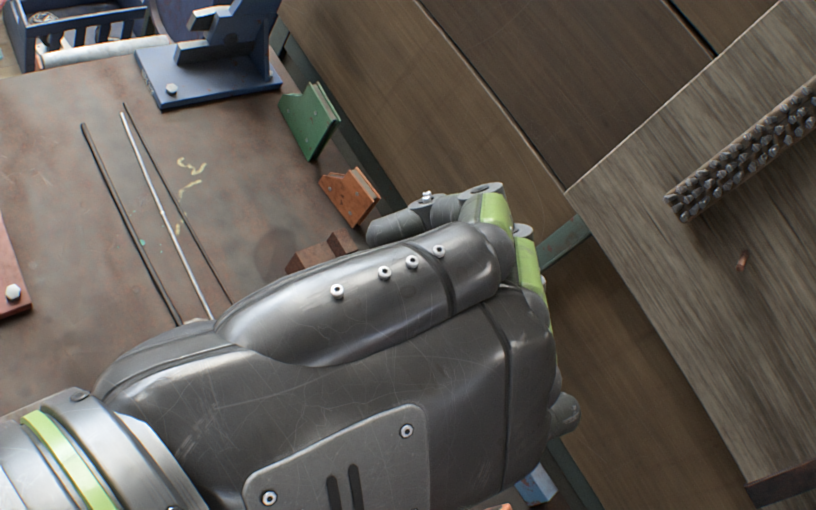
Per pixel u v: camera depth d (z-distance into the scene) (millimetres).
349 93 752
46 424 87
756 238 392
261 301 112
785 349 396
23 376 452
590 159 539
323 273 117
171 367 100
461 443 125
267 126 742
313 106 707
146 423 94
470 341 123
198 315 572
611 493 640
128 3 1608
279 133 747
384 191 788
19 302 470
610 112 508
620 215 472
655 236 454
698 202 403
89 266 535
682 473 561
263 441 99
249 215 662
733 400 440
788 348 394
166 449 91
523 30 543
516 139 592
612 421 611
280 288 114
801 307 378
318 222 707
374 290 115
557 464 714
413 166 711
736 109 374
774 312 396
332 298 113
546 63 538
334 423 107
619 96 496
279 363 106
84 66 642
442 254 121
